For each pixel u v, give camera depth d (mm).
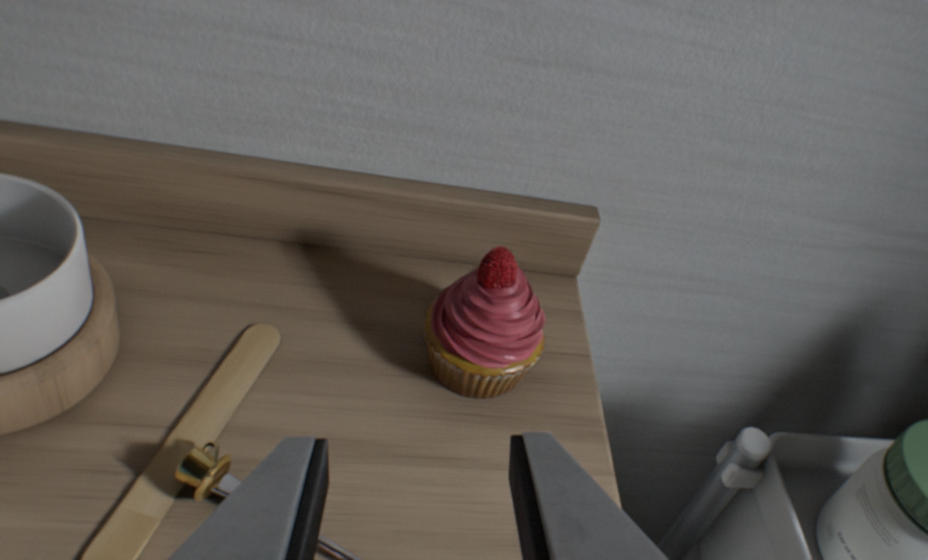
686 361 626
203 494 340
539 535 106
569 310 498
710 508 562
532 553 103
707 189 503
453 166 469
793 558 489
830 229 540
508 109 445
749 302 585
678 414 677
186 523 341
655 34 422
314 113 433
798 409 692
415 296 471
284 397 398
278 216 458
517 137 459
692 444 714
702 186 501
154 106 420
